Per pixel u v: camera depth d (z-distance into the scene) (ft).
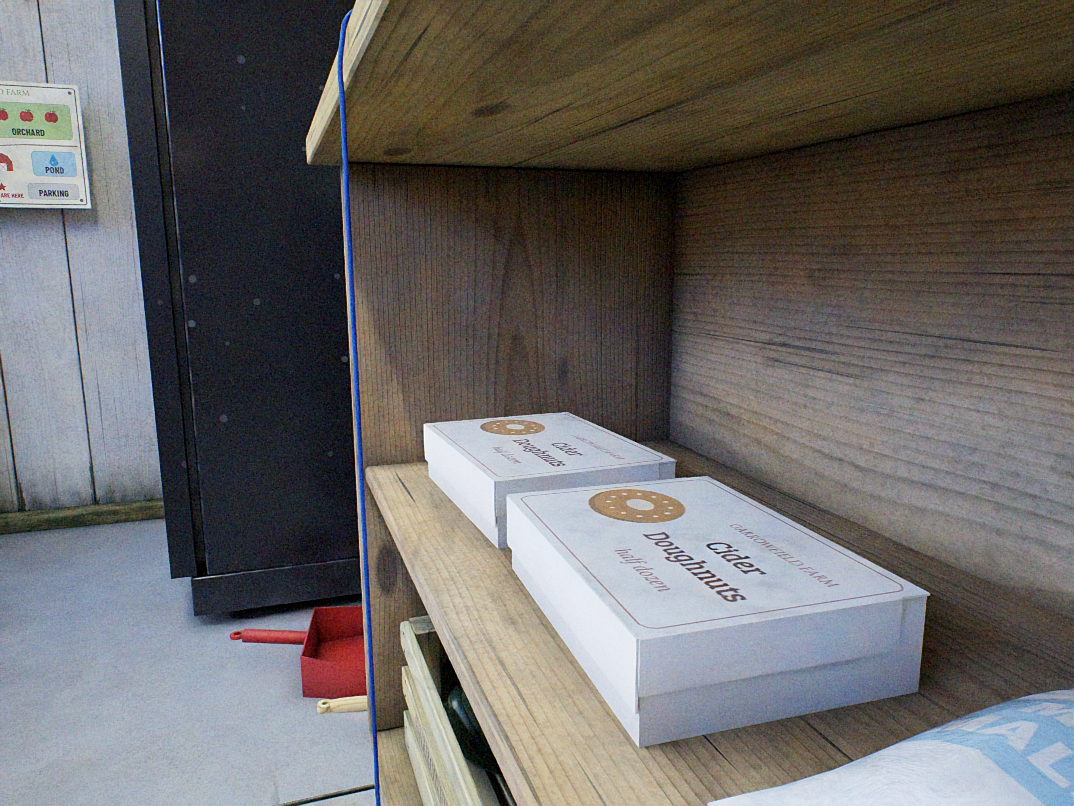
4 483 7.069
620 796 1.229
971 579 2.045
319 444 5.161
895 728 1.402
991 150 1.945
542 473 2.303
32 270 6.854
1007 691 1.520
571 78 1.605
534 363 3.350
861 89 1.726
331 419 5.158
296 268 4.924
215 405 4.909
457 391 3.261
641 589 1.497
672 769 1.293
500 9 1.157
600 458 2.472
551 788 1.248
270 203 4.810
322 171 4.875
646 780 1.266
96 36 6.710
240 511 5.070
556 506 1.998
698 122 2.140
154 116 4.538
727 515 1.922
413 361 3.179
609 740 1.371
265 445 5.050
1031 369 1.881
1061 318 1.802
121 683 4.478
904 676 1.502
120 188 6.963
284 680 4.500
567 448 2.603
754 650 1.372
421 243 3.107
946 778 0.955
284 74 4.711
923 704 1.477
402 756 3.246
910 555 2.210
